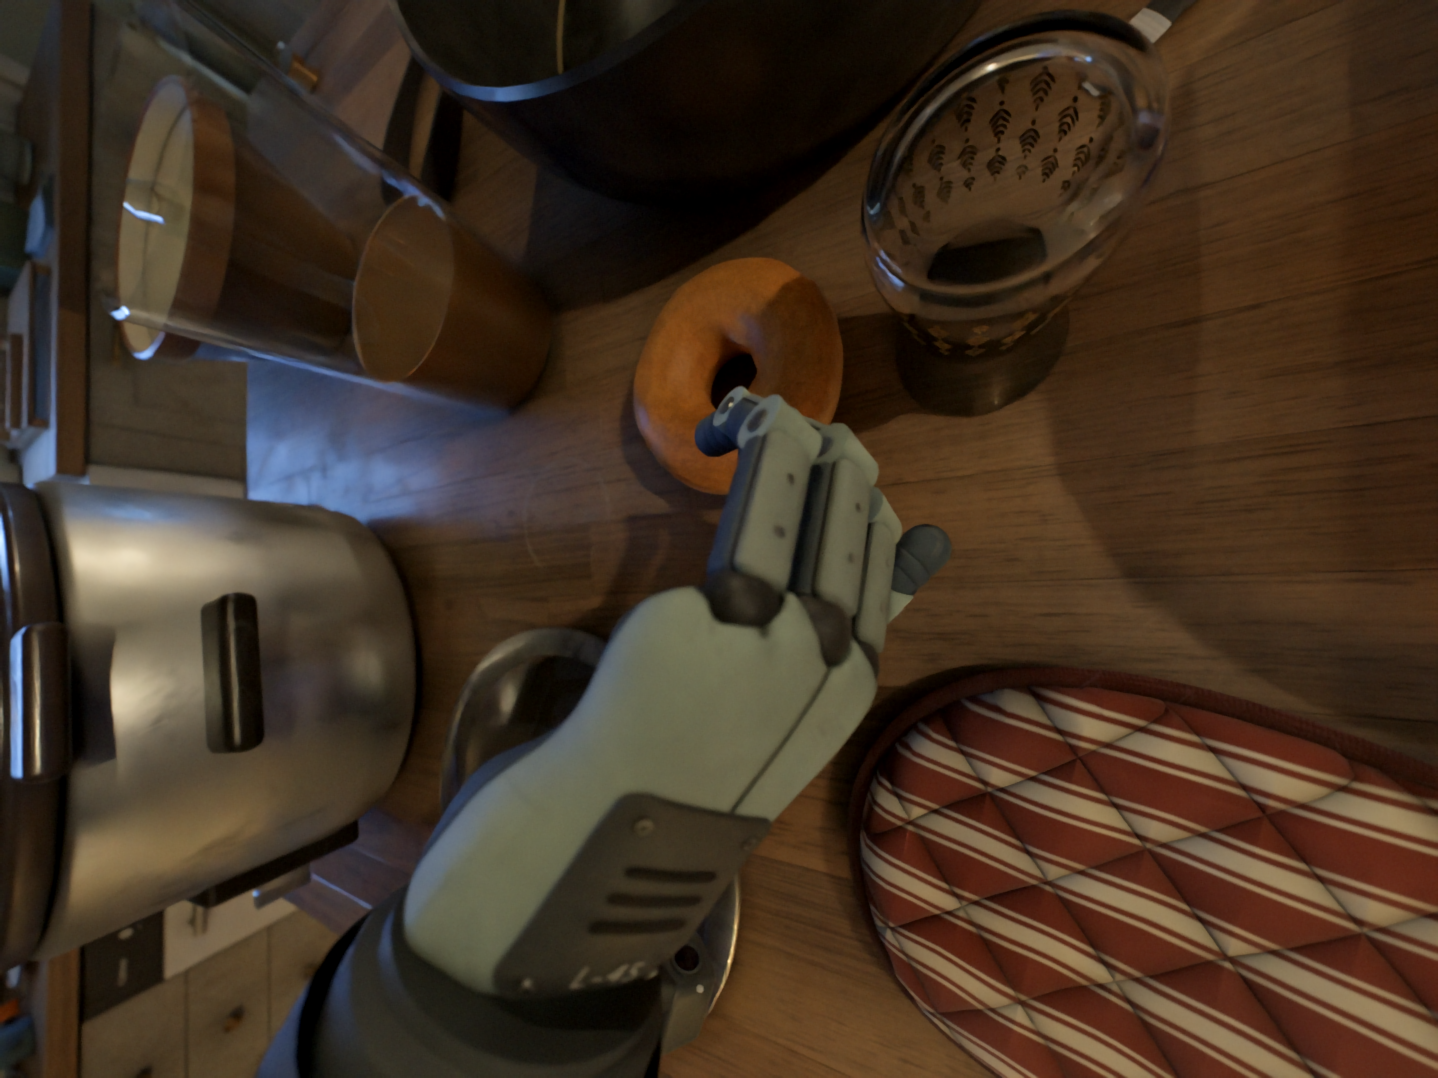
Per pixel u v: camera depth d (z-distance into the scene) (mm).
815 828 195
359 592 288
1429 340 120
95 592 201
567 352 268
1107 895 129
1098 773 130
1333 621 127
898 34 144
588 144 169
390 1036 61
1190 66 143
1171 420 144
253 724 211
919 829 153
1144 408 147
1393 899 105
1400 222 123
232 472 1237
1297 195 132
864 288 189
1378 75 125
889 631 182
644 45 132
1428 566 120
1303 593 130
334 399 400
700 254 226
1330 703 127
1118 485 150
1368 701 124
